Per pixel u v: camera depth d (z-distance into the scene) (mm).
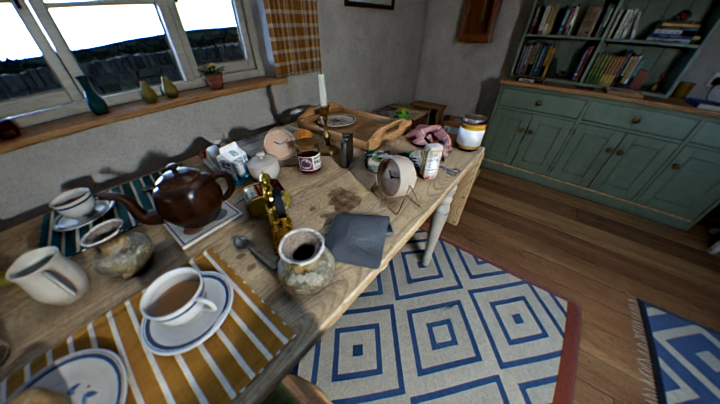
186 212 455
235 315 359
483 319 1074
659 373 850
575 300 1130
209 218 505
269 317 357
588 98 1520
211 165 764
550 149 1817
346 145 693
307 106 1632
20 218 767
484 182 2040
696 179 1348
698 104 1215
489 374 894
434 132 865
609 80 1563
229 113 1242
